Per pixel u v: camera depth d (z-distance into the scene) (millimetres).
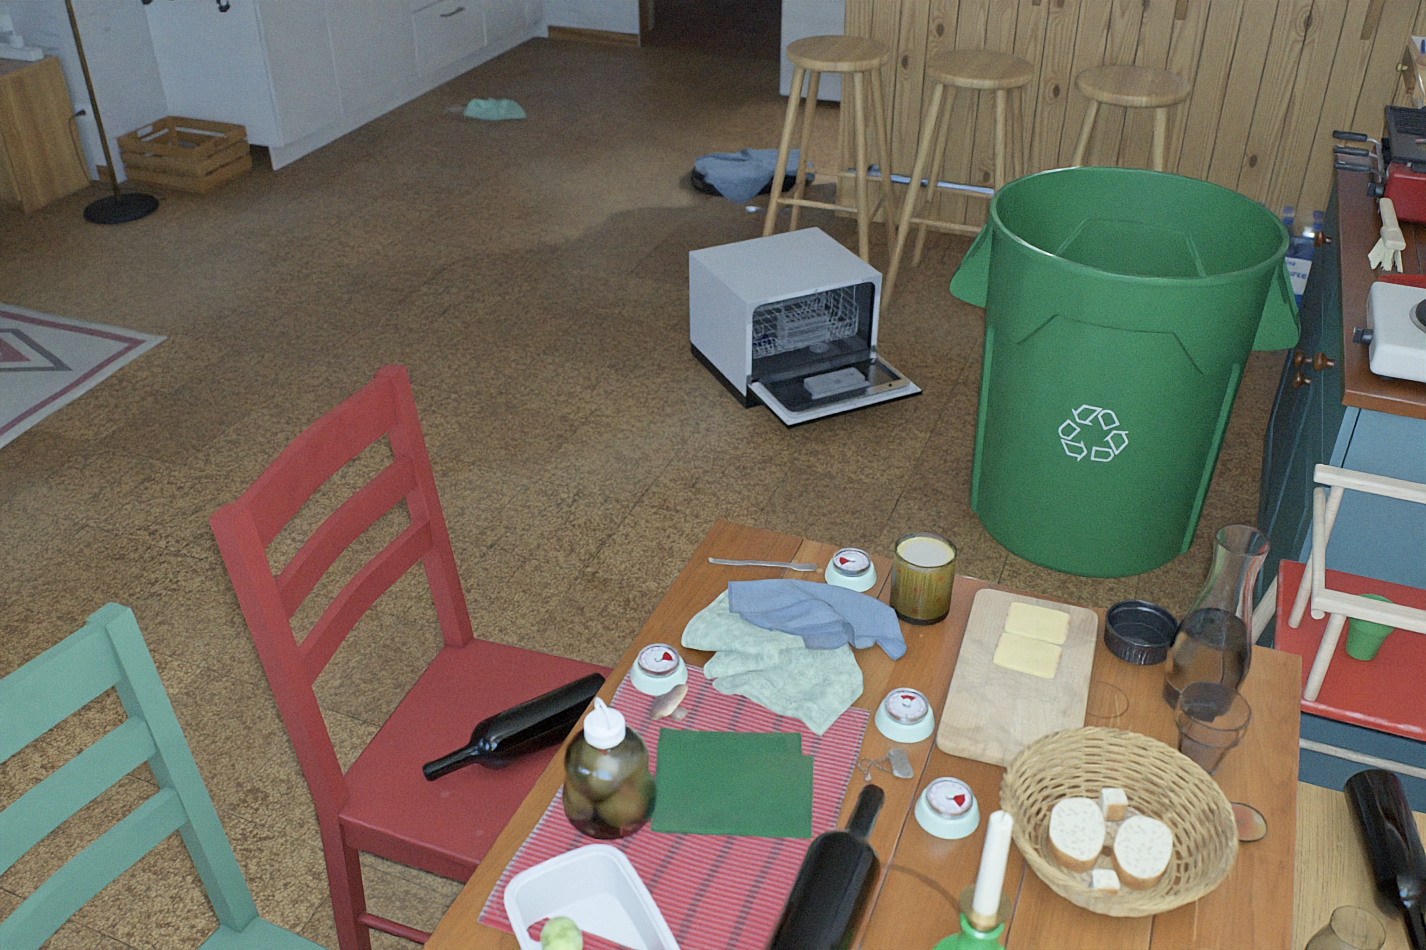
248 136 5139
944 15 4185
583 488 3234
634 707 1515
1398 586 1999
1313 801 1760
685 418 3518
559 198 4883
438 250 4482
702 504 3173
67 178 4953
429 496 1909
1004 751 1434
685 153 5294
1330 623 1710
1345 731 2273
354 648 2730
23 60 4738
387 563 1845
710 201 4847
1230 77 3942
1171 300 2475
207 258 4444
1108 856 1324
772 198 4051
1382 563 2078
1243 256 2818
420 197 4905
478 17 6207
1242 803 1386
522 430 3470
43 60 4732
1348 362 2017
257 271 4350
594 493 3216
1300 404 2612
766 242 3695
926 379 3692
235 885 1575
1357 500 2039
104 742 1384
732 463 3327
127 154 4997
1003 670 1546
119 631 1358
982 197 4082
